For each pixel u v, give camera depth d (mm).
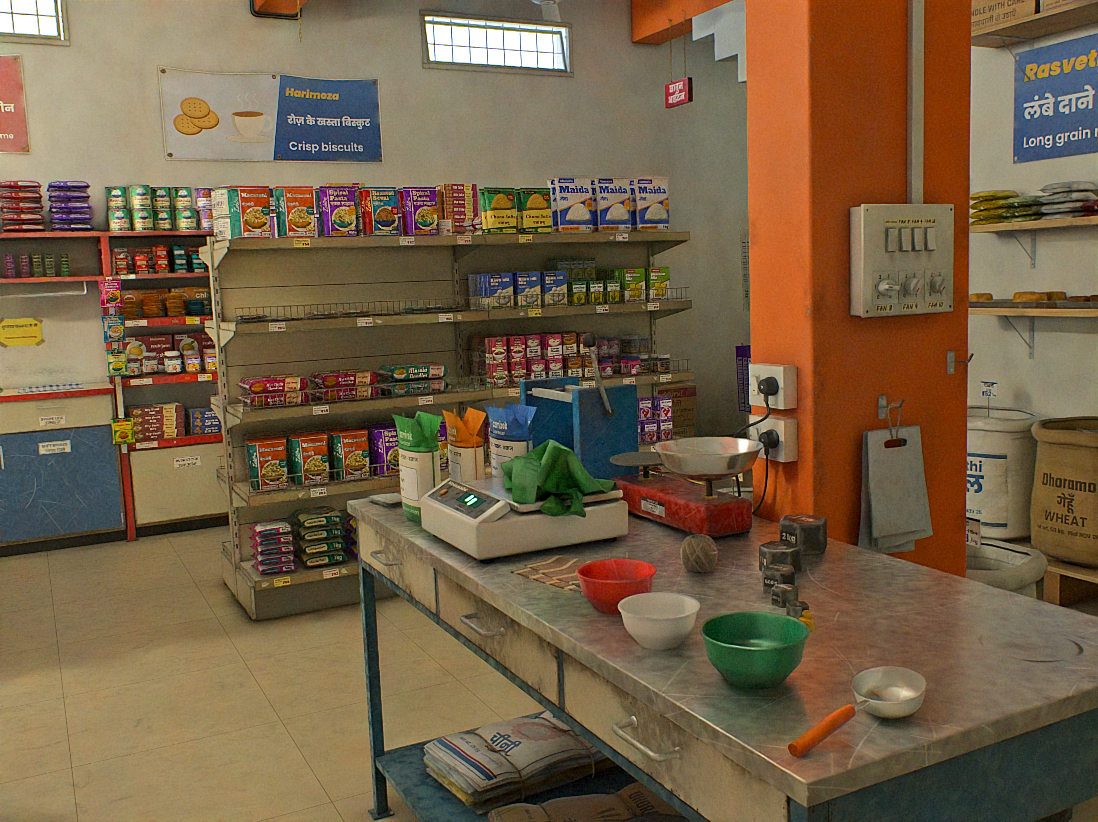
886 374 2169
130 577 4975
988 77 4705
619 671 1405
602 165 7288
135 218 5600
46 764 3013
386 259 4685
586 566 1691
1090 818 2506
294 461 4323
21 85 5594
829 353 2092
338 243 4213
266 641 3995
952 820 1205
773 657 1282
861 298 2067
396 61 6539
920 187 2144
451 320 4470
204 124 6038
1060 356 4507
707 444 2197
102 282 5480
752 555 1936
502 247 4943
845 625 1538
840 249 2080
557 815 2188
